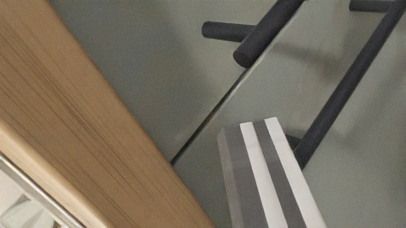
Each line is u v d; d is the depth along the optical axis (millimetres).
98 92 150
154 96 195
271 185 80
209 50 214
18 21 126
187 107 212
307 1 268
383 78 380
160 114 200
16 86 129
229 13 219
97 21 166
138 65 185
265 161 87
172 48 197
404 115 439
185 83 207
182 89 207
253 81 245
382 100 389
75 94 144
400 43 391
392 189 462
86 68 145
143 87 189
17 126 132
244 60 180
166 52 195
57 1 153
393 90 403
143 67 187
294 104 283
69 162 148
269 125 99
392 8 281
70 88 142
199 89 215
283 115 276
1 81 126
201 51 210
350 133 355
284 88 270
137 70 185
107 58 173
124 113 160
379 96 382
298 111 288
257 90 250
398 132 437
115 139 160
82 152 151
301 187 78
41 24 131
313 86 295
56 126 141
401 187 483
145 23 183
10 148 168
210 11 209
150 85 192
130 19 177
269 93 259
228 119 237
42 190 251
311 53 284
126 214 172
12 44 126
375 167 412
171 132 208
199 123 220
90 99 148
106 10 168
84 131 149
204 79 216
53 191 209
